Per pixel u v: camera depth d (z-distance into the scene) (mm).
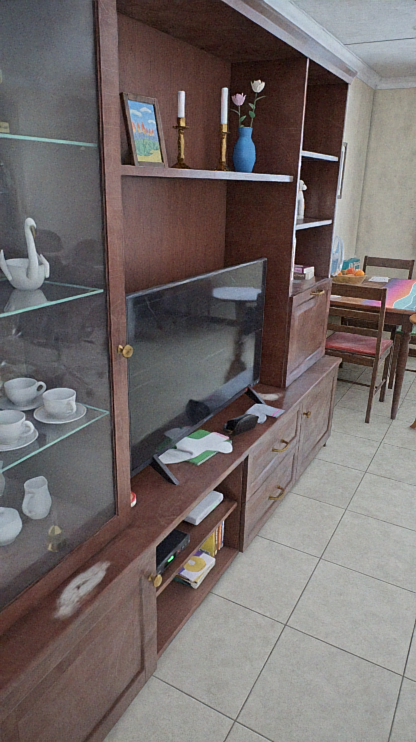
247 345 2159
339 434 3239
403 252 4551
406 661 1702
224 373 2012
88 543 1292
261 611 1885
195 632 1789
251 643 1753
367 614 1884
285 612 1883
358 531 2335
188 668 1656
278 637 1779
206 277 1743
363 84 4004
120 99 1449
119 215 1162
